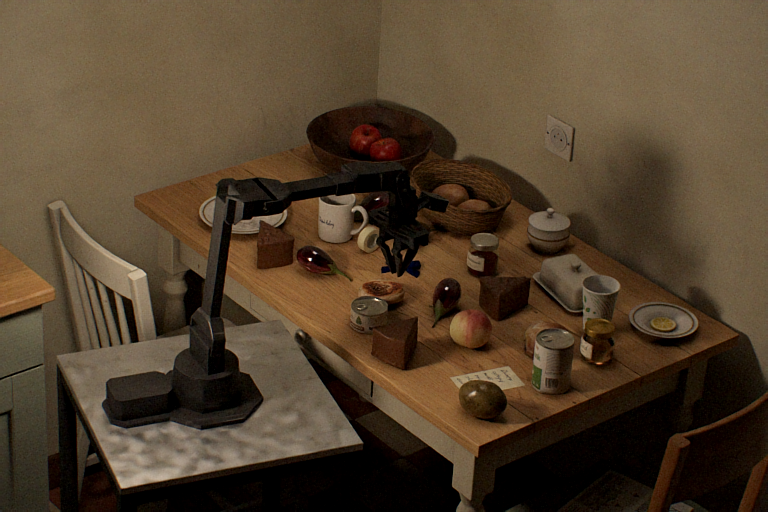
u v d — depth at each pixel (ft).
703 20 13.785
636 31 14.316
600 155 14.958
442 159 15.697
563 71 15.026
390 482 16.699
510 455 13.482
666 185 14.500
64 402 13.621
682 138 14.247
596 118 14.884
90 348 15.076
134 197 15.478
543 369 13.357
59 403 13.670
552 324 13.798
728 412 14.634
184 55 15.450
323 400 13.253
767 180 13.723
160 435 12.813
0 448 13.808
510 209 15.624
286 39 16.028
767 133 13.608
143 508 16.215
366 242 14.846
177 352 13.652
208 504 16.308
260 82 16.041
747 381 14.396
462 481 13.324
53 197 15.218
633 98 14.523
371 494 16.543
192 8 15.314
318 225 15.048
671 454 12.341
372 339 13.900
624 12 14.358
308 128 15.989
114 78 15.122
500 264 14.884
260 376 13.456
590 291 13.900
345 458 12.874
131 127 15.413
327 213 14.899
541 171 15.528
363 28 16.499
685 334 14.059
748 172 13.840
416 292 14.473
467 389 13.083
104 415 12.969
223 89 15.831
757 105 13.610
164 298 16.338
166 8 15.160
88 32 14.803
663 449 14.743
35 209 15.159
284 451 12.737
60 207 14.379
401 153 15.974
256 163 16.052
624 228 14.969
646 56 14.305
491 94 15.744
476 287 14.580
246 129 16.151
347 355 13.773
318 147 15.715
